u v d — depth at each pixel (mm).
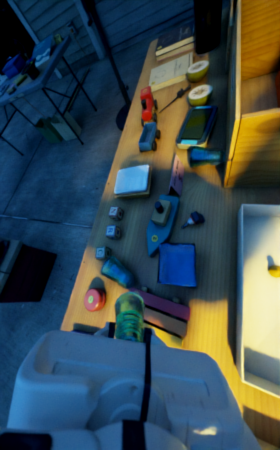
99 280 456
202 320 329
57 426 107
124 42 2905
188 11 2401
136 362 153
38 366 127
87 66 3175
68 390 110
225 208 395
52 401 108
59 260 1531
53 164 2254
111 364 146
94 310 395
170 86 667
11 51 4746
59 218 1764
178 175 452
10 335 1423
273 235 334
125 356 158
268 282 309
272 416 249
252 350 283
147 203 491
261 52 446
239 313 285
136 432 79
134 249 450
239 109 259
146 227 461
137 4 2472
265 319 291
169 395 127
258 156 305
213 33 601
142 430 80
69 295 1341
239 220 346
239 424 117
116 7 2552
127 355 159
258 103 458
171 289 374
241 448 114
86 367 141
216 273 351
